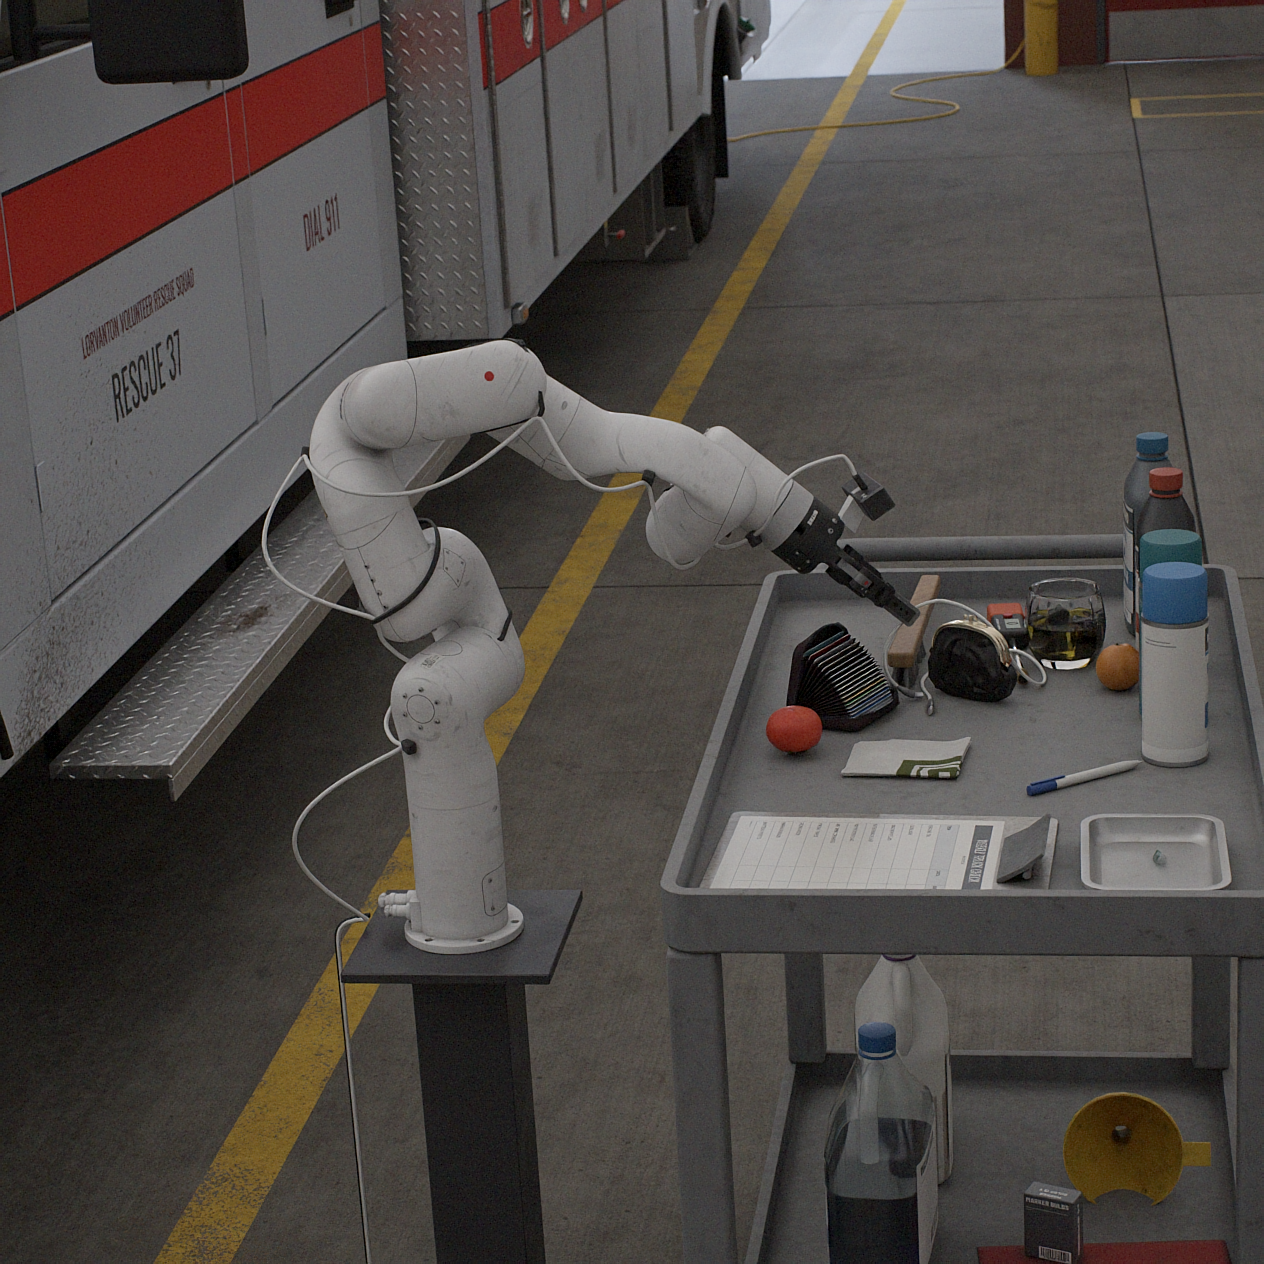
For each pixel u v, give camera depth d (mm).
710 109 9893
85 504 4258
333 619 6217
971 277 9539
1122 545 3438
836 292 9429
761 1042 4098
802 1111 3557
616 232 8533
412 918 2949
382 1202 3713
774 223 10798
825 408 7849
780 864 2647
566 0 7156
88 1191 3789
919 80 14751
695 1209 2604
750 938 2506
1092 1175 3331
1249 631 5763
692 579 6347
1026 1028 4091
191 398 4775
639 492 7099
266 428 5218
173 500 4683
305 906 4680
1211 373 7978
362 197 5943
